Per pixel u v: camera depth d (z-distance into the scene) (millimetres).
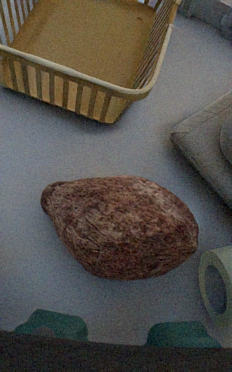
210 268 281
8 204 305
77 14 419
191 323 95
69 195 270
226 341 271
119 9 432
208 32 441
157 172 341
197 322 96
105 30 413
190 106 383
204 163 306
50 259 287
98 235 242
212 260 270
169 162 348
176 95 387
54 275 281
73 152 340
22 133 342
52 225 302
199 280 291
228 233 319
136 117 367
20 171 323
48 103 361
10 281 275
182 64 409
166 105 379
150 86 287
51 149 338
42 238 295
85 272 286
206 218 324
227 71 414
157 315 276
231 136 286
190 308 282
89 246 243
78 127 353
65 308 269
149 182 273
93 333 263
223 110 333
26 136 341
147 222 243
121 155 345
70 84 372
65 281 280
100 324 267
